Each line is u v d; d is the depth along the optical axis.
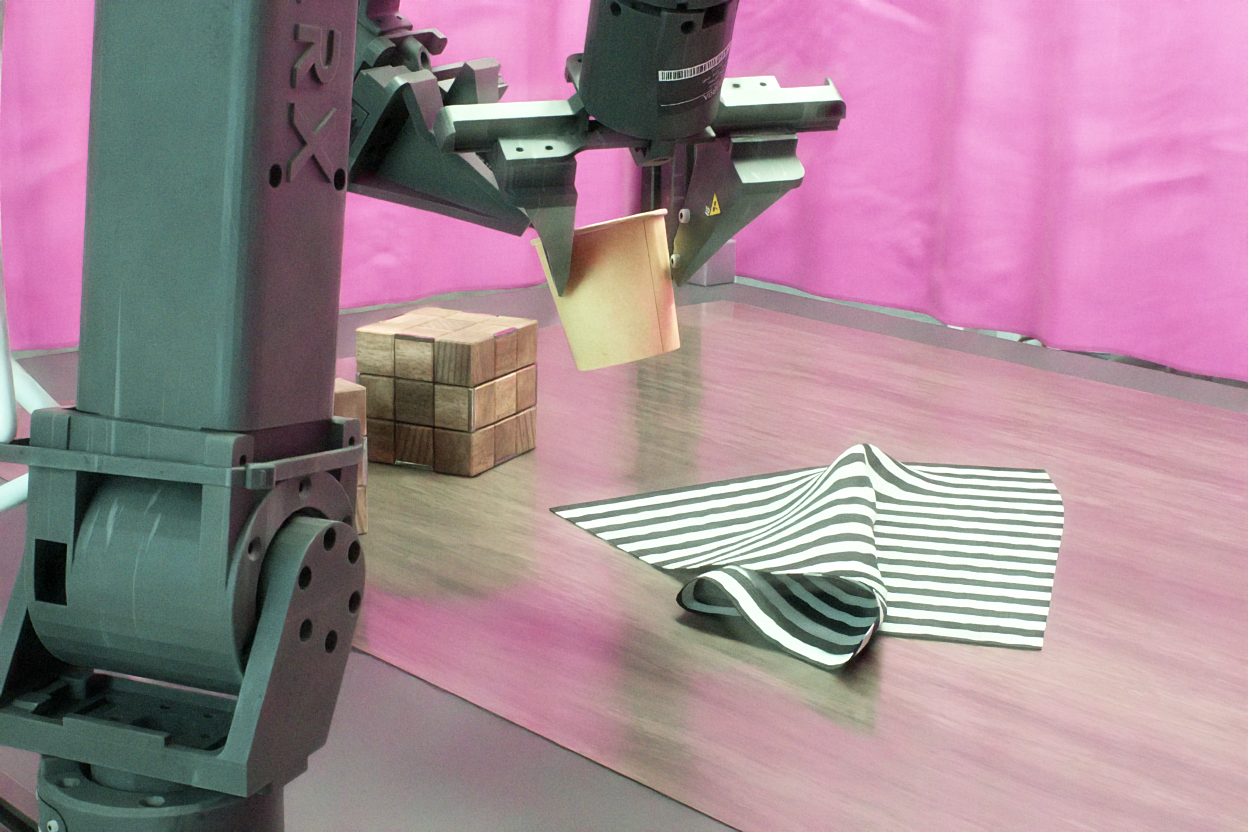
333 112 0.517
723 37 0.795
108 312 0.508
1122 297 1.479
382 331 1.139
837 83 1.636
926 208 1.603
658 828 0.711
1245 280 1.400
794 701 0.825
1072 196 1.474
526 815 0.719
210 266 0.495
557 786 0.743
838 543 0.955
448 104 0.948
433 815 0.717
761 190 0.845
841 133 1.641
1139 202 1.456
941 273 1.584
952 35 1.546
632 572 0.979
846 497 1.026
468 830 0.707
